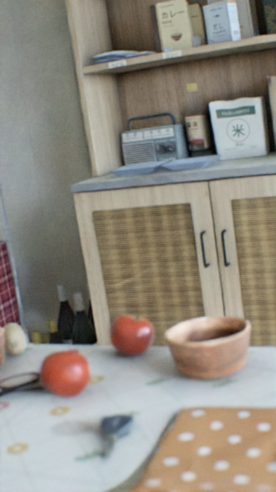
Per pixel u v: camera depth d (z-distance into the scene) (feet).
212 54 6.888
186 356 2.629
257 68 7.103
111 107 7.627
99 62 7.016
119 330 3.003
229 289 6.404
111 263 6.854
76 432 2.373
